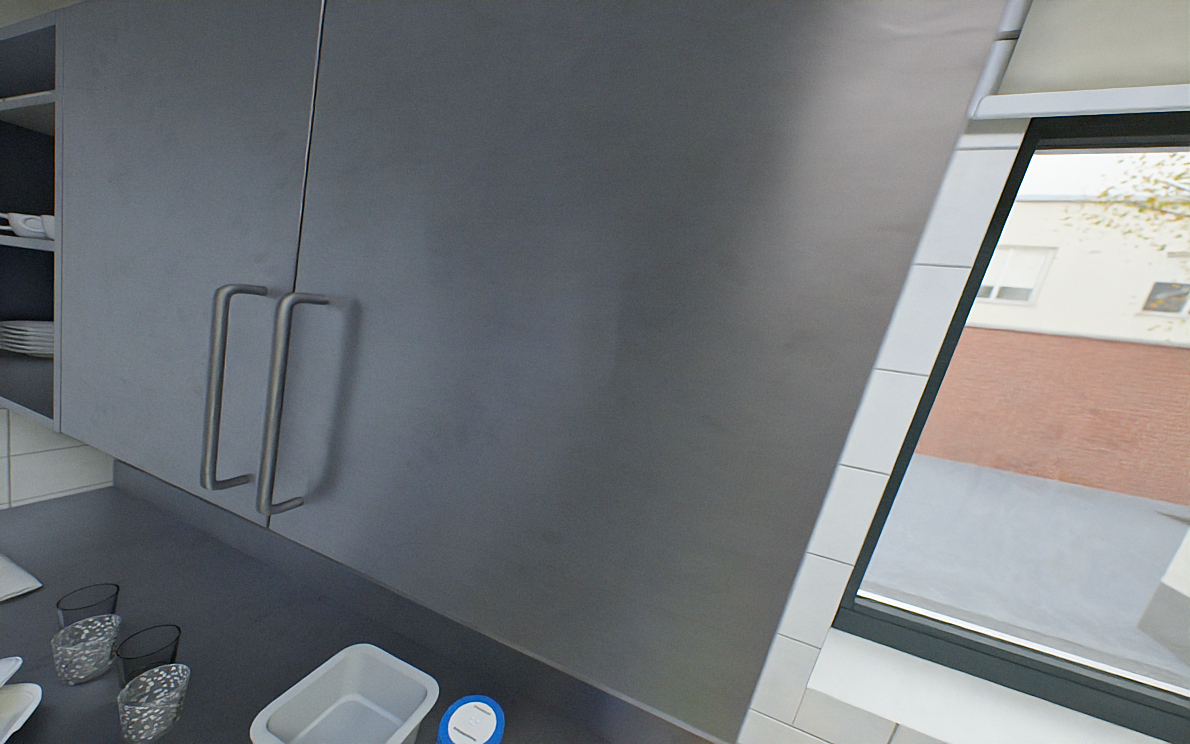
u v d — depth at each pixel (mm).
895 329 442
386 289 285
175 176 367
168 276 384
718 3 194
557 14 224
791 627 504
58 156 445
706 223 204
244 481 359
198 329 373
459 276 261
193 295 371
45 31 442
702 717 224
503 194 245
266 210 325
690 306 210
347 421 310
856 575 602
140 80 376
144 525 942
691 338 211
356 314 298
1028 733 480
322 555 804
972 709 503
